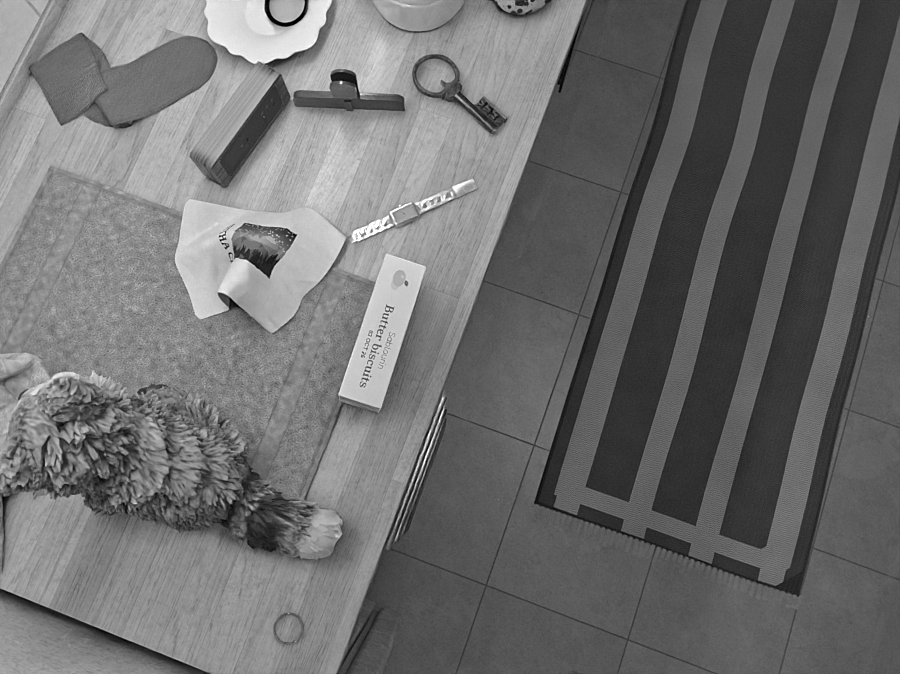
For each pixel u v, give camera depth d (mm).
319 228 862
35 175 893
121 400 688
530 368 1764
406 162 893
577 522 1695
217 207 872
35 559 807
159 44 926
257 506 760
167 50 922
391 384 842
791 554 1674
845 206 1832
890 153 1859
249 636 790
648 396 1745
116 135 902
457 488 1711
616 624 1652
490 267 1813
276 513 764
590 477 1709
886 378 1755
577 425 1733
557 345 1775
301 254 841
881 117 1878
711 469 1712
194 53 921
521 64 918
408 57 920
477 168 891
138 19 933
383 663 1158
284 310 837
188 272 852
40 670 683
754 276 1800
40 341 849
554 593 1665
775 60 1911
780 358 1761
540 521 1696
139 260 867
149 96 909
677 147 1865
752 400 1742
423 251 872
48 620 812
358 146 898
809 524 1687
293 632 791
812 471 1709
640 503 1698
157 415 711
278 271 831
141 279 863
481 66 917
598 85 1905
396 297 772
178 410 786
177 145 899
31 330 852
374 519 813
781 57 1912
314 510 778
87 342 849
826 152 1861
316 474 823
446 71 916
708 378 1753
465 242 874
